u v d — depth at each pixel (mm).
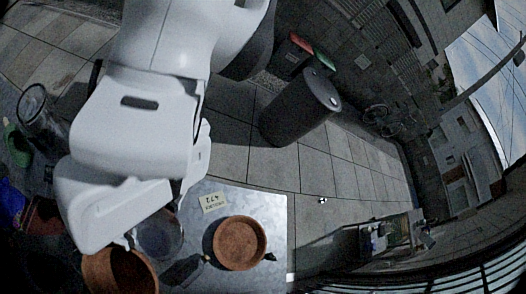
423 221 1100
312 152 2033
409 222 1099
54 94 610
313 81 1308
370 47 2474
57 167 55
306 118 1347
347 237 1659
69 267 94
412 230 1074
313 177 1832
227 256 337
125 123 59
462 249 482
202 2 82
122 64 73
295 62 2384
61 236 121
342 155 2407
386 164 3411
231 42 173
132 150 55
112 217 86
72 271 94
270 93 2134
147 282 178
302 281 1037
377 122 3492
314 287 846
